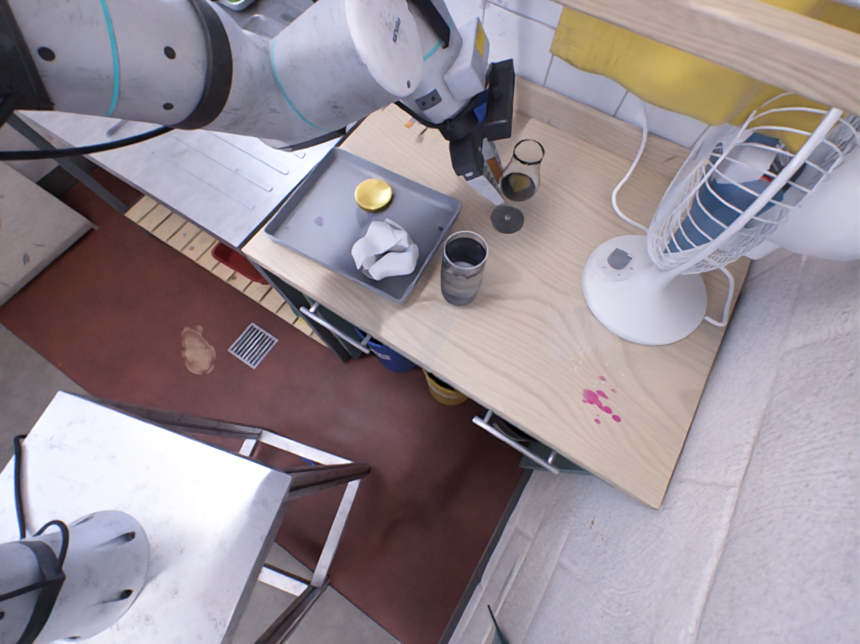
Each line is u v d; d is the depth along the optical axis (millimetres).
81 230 1701
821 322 457
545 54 687
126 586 505
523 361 595
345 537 1290
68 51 235
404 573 1254
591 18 324
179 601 518
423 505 1328
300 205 693
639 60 334
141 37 259
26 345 1527
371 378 1490
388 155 744
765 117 328
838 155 342
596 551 635
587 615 558
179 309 1589
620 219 694
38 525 549
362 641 1187
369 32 307
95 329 1554
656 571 480
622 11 206
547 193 714
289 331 1558
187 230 1543
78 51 238
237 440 1401
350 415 1437
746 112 329
